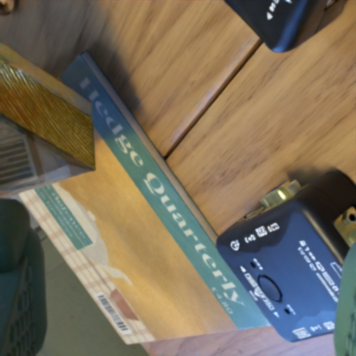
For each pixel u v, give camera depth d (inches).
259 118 16.41
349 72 13.91
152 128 19.62
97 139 21.46
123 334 28.13
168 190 20.21
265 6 12.63
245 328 21.31
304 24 12.46
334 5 12.70
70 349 74.47
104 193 22.96
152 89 18.67
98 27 18.87
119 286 25.96
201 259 20.95
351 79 13.96
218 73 16.56
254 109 16.36
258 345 21.86
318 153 15.68
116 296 26.63
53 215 26.71
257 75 15.71
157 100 18.77
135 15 17.54
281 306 17.44
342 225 15.13
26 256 6.59
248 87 16.12
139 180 21.02
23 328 6.33
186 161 19.32
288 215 15.42
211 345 24.01
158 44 17.52
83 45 19.81
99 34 19.01
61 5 19.53
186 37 16.67
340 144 15.09
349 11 13.15
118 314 27.41
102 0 18.14
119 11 17.89
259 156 17.12
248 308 20.59
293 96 15.30
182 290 22.78
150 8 17.01
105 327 75.88
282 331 18.01
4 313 6.00
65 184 24.60
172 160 19.76
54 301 75.15
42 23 20.69
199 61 16.80
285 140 16.20
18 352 6.13
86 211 24.57
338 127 14.87
